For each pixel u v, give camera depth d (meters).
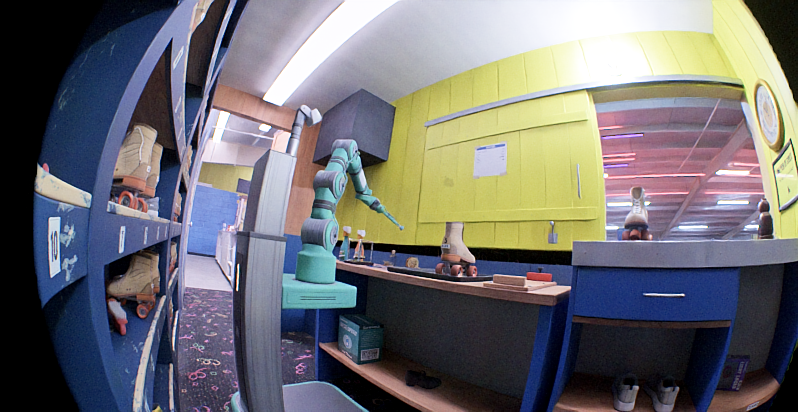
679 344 0.611
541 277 1.058
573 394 0.701
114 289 0.441
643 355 0.715
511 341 1.136
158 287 0.712
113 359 0.132
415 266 1.559
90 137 0.096
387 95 2.199
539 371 0.682
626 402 0.509
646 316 0.504
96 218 0.130
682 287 0.443
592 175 1.093
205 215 7.064
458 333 1.336
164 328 0.814
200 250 6.895
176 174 0.916
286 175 0.734
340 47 1.551
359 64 1.759
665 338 0.666
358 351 1.349
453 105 1.790
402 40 1.486
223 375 1.189
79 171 0.087
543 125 1.287
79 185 0.090
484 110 1.573
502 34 1.321
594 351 0.868
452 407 0.969
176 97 0.431
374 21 1.307
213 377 1.112
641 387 0.622
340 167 0.999
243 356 0.616
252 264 0.639
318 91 2.129
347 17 1.196
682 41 0.676
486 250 1.677
